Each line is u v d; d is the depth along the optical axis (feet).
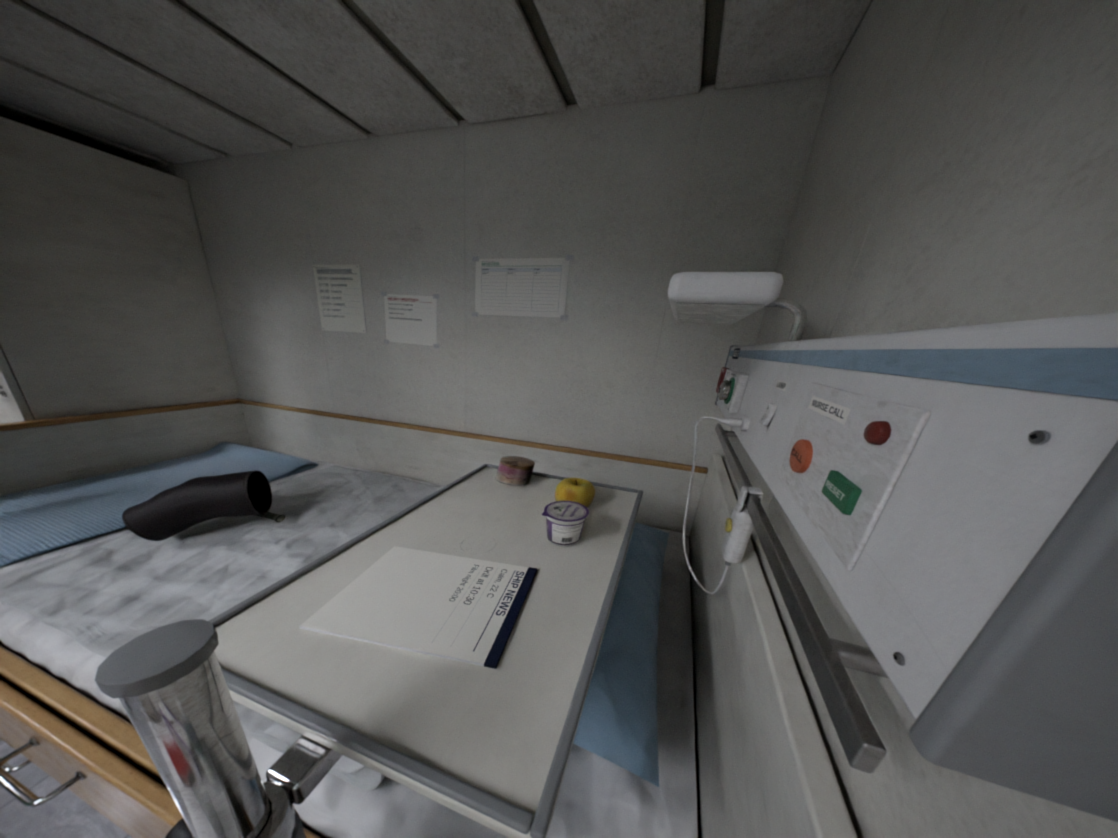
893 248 1.092
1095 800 0.348
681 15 1.948
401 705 0.940
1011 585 0.350
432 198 3.373
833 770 0.849
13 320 3.322
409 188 3.412
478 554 1.618
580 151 2.875
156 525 2.659
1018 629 0.328
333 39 2.247
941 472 0.467
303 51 2.359
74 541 2.734
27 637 1.968
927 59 1.136
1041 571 0.318
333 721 0.875
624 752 1.375
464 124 3.082
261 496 3.251
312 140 3.467
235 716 0.648
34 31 2.326
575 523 1.662
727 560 1.591
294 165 3.717
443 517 1.930
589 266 3.130
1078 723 0.331
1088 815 0.405
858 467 0.644
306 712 0.891
